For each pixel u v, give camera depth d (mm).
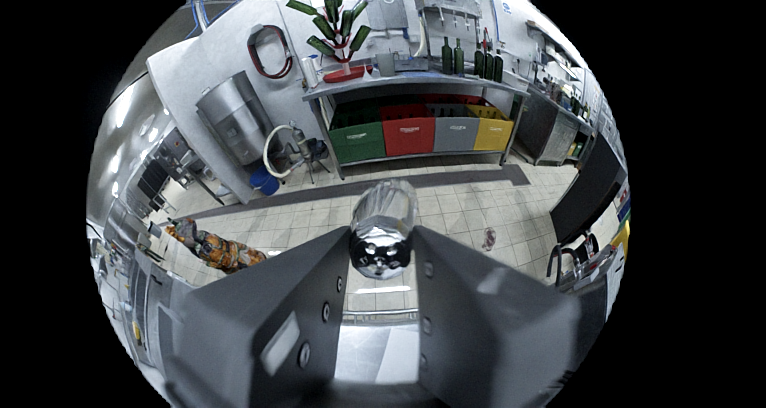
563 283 411
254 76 1187
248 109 1097
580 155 780
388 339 166
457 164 1466
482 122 1010
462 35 765
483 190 1242
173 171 2151
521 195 1109
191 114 874
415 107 1253
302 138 1338
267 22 686
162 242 2019
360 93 1495
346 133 1215
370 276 87
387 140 1259
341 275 78
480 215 1128
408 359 144
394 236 78
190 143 962
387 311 274
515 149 1434
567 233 619
